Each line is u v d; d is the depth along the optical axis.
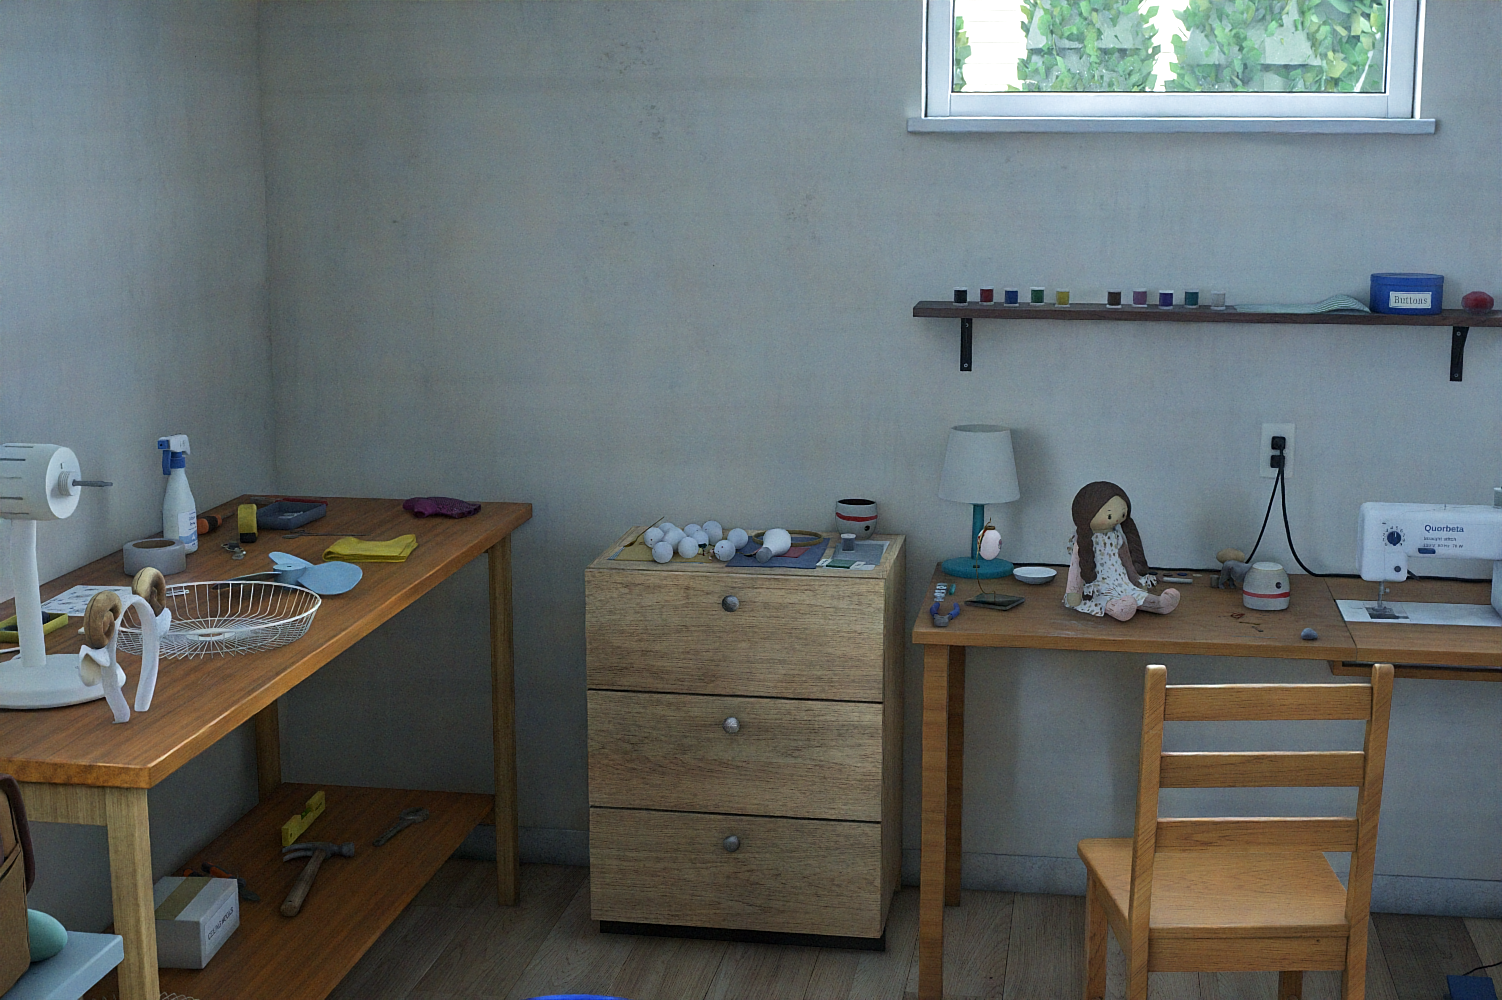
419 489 4.558
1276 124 4.071
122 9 3.805
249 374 4.441
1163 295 4.108
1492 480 4.165
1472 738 4.268
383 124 4.419
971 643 3.744
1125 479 4.291
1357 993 3.161
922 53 4.201
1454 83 4.037
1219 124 4.089
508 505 4.279
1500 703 4.245
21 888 2.236
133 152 3.870
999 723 4.433
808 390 4.370
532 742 4.624
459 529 4.032
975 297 4.274
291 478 4.605
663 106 4.310
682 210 4.344
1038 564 4.295
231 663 3.047
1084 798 4.432
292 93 4.440
